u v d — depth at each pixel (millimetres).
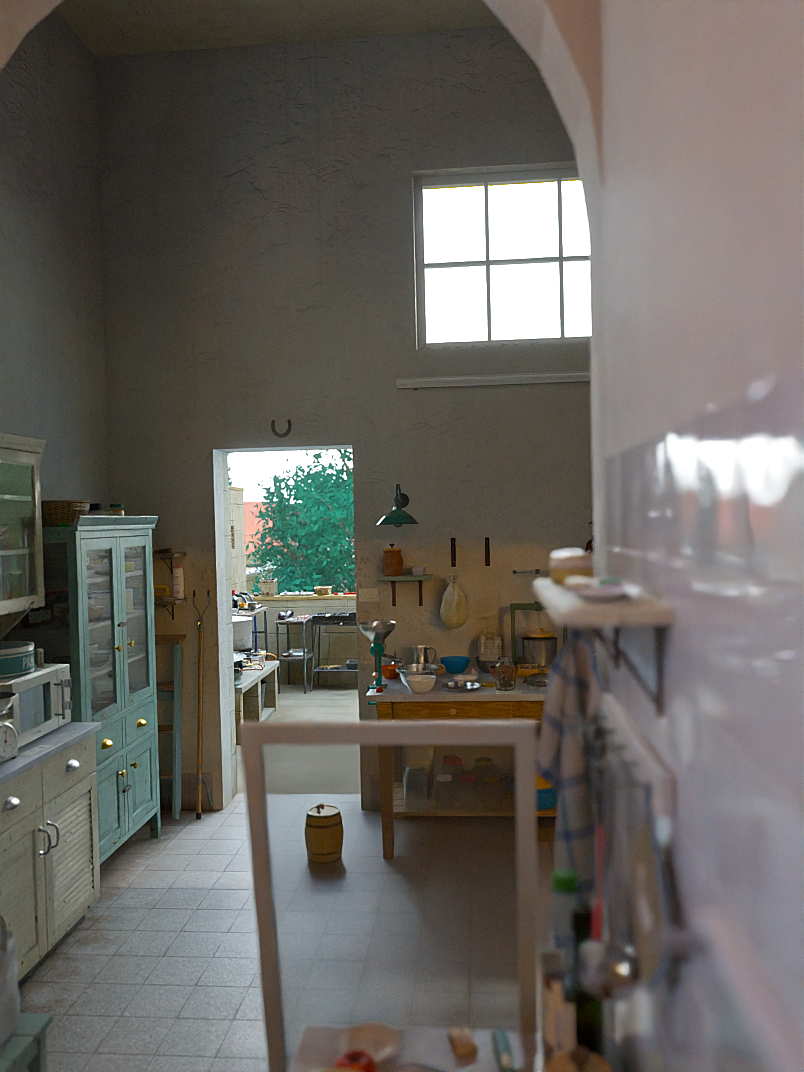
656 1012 1115
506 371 4950
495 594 4984
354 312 5020
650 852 993
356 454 5037
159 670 5173
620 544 1311
